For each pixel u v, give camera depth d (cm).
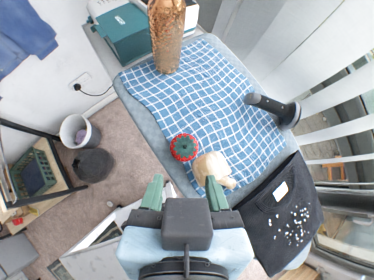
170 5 19.1
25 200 45.0
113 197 114.0
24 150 90.2
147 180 118.6
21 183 79.0
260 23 36.8
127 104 38.0
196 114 38.3
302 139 45.5
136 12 34.3
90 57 73.4
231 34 46.0
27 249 81.2
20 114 63.6
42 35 37.4
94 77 90.5
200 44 42.7
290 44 33.2
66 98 87.3
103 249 34.9
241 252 7.5
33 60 46.8
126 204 113.7
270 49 38.7
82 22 50.3
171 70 38.1
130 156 121.3
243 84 40.9
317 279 59.7
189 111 38.3
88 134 94.5
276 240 28.5
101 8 35.2
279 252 27.7
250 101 34.8
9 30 22.6
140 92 38.6
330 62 23.2
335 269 42.0
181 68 40.7
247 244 8.1
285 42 33.4
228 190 35.3
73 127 105.0
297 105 30.1
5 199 33.2
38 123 83.4
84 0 40.5
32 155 84.0
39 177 80.6
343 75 27.4
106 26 32.8
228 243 8.4
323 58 24.4
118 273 33.4
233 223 10.2
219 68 41.6
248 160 36.9
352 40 13.3
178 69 40.6
